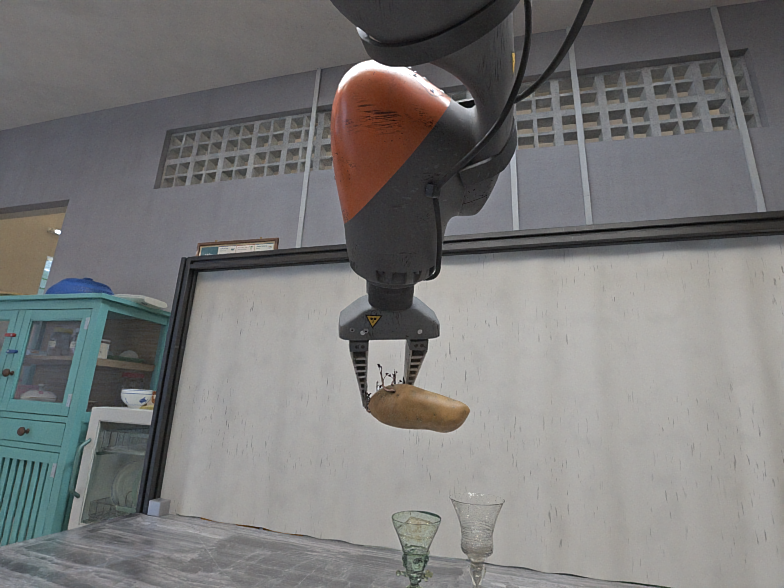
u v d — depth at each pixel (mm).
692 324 851
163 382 1167
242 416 1106
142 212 2300
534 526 839
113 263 2250
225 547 868
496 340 962
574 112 1862
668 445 810
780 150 1561
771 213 820
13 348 1703
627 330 891
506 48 281
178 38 2087
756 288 837
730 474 767
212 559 800
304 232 1994
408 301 450
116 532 916
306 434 1042
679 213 1592
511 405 917
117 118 2581
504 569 816
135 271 2194
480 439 921
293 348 1116
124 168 2437
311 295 1143
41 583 650
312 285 1151
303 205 2022
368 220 379
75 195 2483
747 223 837
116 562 755
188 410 1173
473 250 1004
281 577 736
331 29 2011
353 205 380
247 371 1139
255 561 803
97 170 2494
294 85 2275
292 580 727
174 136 2466
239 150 2299
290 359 1111
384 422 471
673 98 1765
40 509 1457
